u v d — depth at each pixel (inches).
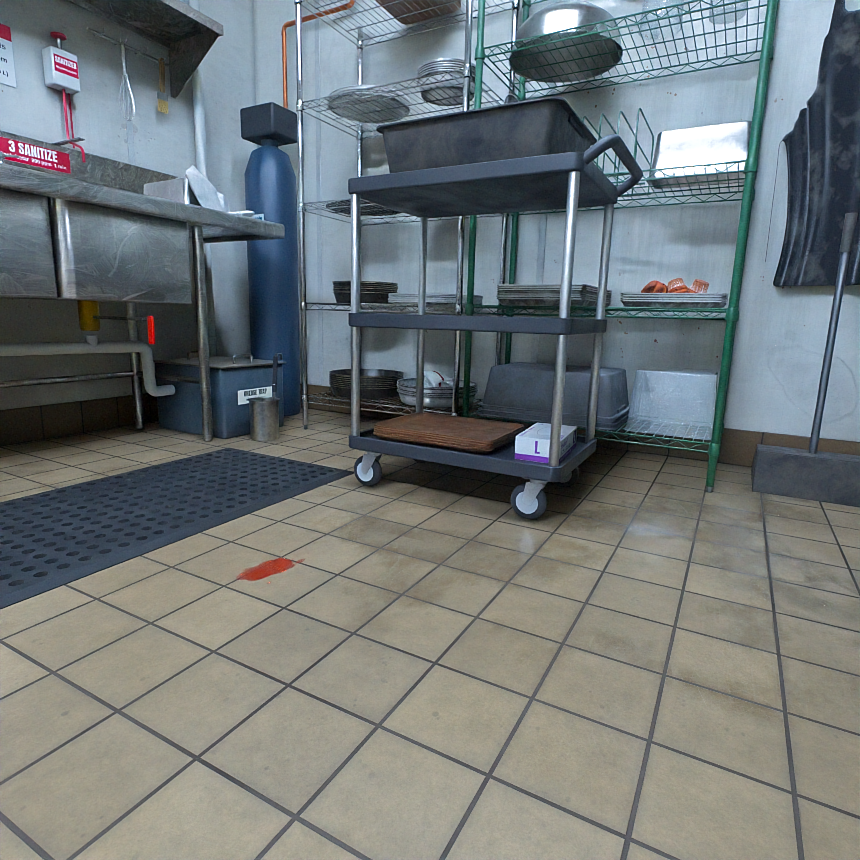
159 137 100.33
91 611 38.98
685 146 70.40
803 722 29.89
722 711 30.58
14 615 38.23
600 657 35.19
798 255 74.95
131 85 94.87
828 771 26.64
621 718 29.84
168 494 62.75
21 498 60.20
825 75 70.38
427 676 32.90
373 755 26.89
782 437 80.42
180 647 35.10
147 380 90.65
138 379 96.73
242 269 120.25
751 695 31.96
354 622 38.46
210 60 107.54
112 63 91.74
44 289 65.47
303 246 95.47
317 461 80.02
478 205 66.44
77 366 92.49
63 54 82.90
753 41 75.27
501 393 83.58
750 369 81.45
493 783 25.46
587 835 23.01
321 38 107.97
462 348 103.62
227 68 111.08
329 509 60.53
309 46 109.58
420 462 80.35
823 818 24.09
